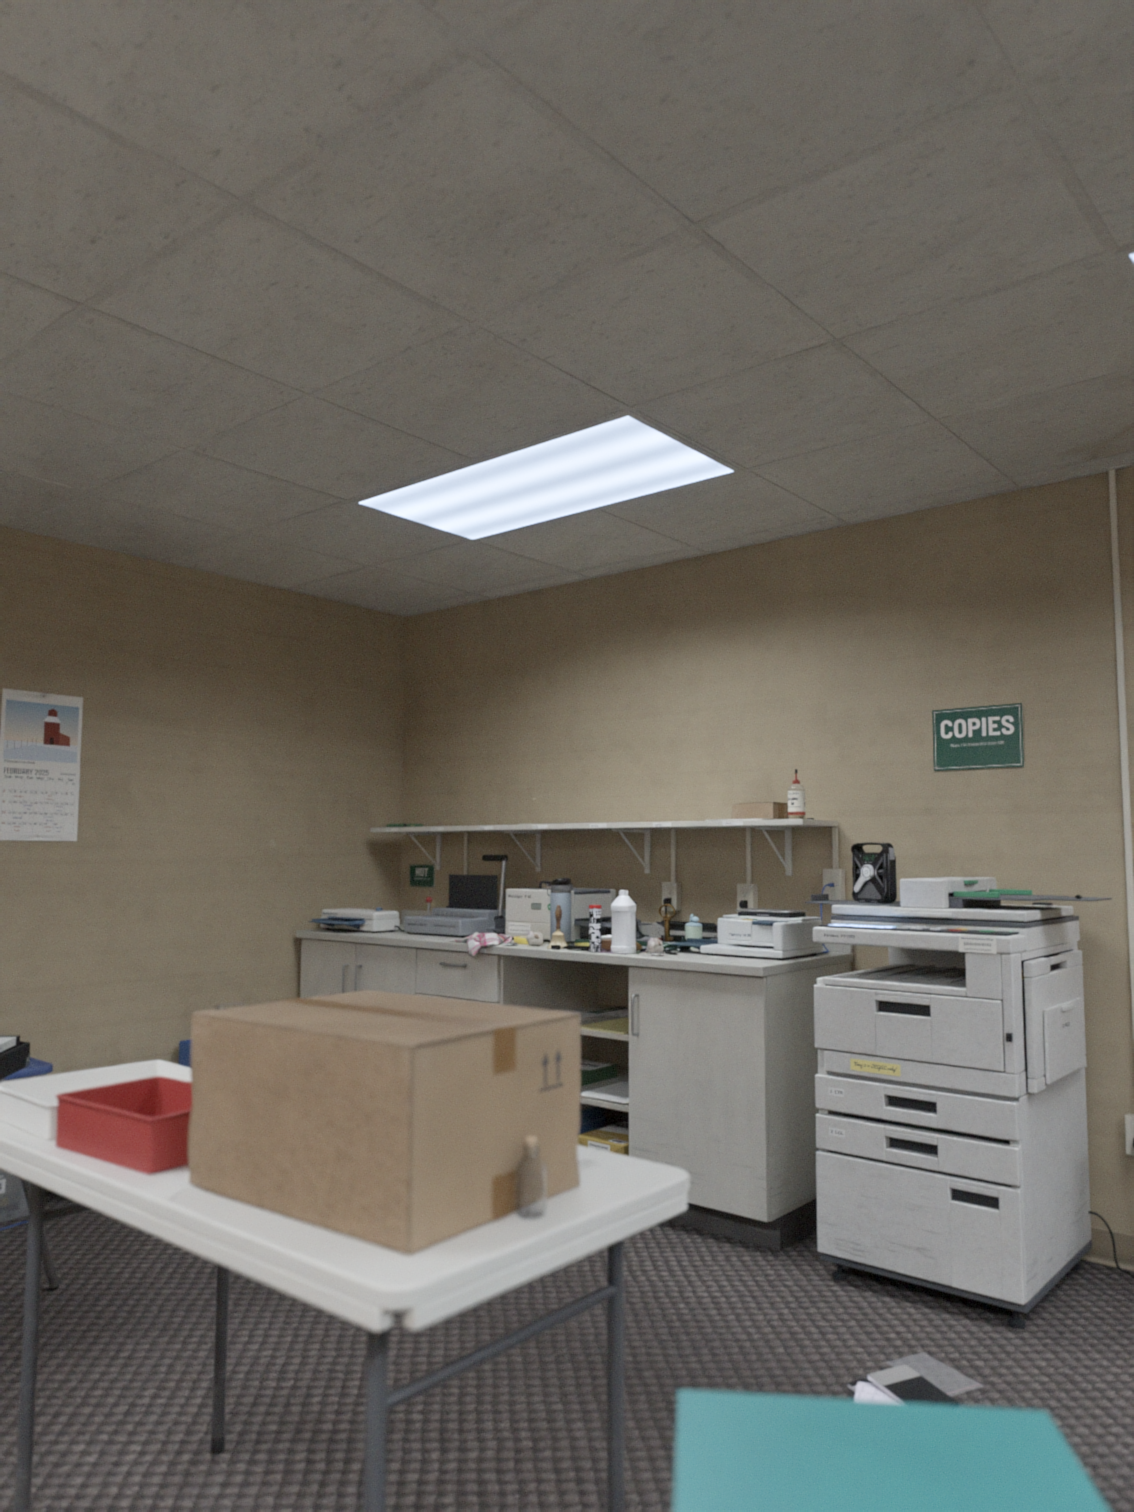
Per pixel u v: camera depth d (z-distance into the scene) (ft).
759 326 8.193
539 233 6.978
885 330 8.253
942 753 12.112
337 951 15.508
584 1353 8.731
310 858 16.432
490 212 6.751
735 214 6.751
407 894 17.653
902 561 12.596
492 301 7.838
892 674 12.574
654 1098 11.837
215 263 7.341
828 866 12.916
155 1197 5.014
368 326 8.209
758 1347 8.848
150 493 12.035
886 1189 9.900
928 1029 9.758
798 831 13.204
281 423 10.064
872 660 12.746
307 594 16.641
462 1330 9.147
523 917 14.252
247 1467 7.093
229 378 9.119
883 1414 3.499
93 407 9.723
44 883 13.365
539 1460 7.186
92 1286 10.051
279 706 16.157
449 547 14.082
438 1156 4.438
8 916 13.016
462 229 6.935
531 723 16.167
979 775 11.845
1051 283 7.568
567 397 9.471
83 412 9.834
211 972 15.048
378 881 17.423
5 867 13.021
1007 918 9.792
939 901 10.209
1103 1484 6.932
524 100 5.735
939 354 8.645
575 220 6.834
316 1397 8.010
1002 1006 9.387
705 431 10.225
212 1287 10.037
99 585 14.121
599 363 8.821
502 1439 7.442
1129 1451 7.317
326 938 15.560
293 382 9.189
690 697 14.365
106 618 14.169
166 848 14.635
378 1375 4.244
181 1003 14.676
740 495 12.038
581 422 10.016
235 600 15.679
